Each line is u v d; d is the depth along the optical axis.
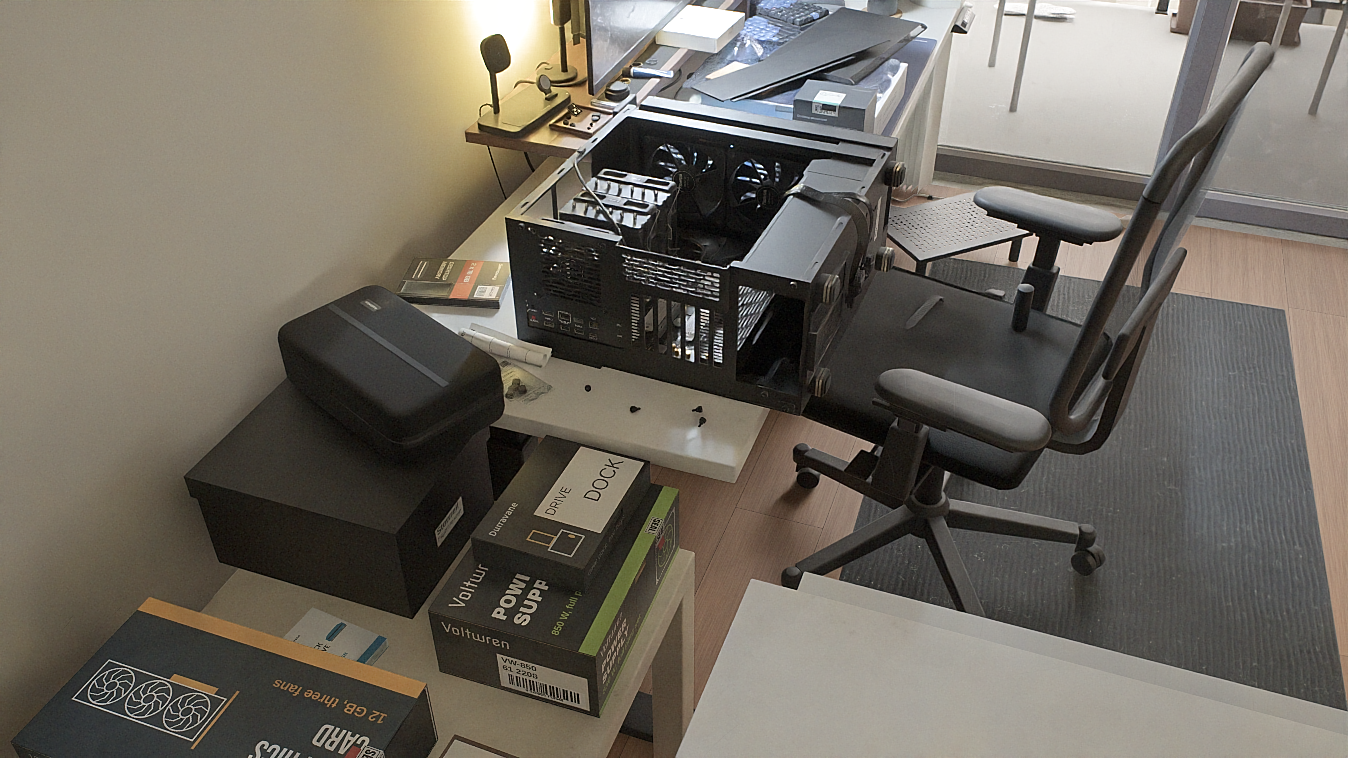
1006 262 3.255
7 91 1.196
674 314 1.685
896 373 1.798
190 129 1.456
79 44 1.270
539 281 1.620
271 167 1.621
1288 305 3.072
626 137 1.862
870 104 2.074
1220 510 2.445
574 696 1.363
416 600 1.494
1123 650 2.149
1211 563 2.322
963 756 1.058
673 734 1.766
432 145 2.021
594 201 1.635
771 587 1.225
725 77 2.284
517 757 1.326
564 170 1.689
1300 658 2.132
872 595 1.219
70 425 1.368
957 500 2.286
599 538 1.394
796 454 2.471
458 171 2.127
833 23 2.515
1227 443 2.618
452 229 2.150
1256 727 1.081
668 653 1.656
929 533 2.229
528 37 2.283
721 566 2.332
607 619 1.347
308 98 1.668
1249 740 1.070
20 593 1.348
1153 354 2.890
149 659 1.317
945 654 1.152
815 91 2.105
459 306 1.786
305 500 1.443
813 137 1.774
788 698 1.111
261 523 1.488
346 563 1.473
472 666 1.397
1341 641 2.169
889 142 1.747
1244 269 3.217
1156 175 1.451
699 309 1.536
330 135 1.735
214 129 1.497
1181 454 2.588
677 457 1.512
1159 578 2.292
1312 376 2.823
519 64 2.270
